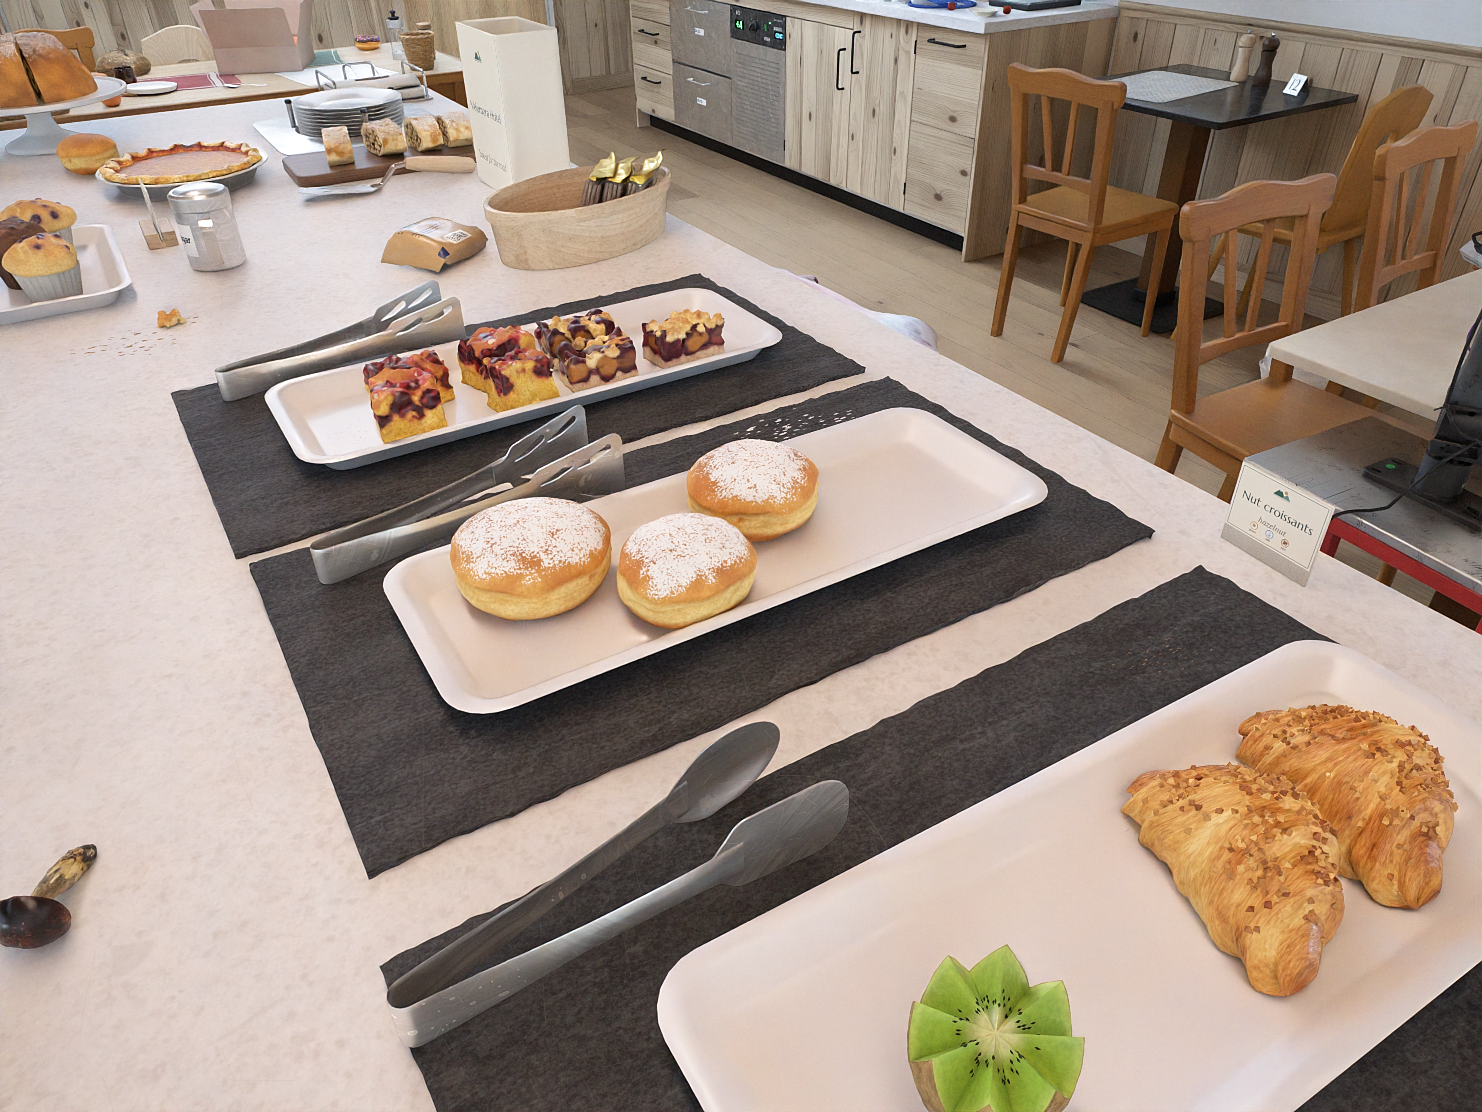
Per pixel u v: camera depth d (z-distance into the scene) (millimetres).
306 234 1400
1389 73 3330
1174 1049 438
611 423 922
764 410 952
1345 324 1829
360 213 1475
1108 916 492
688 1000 440
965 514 783
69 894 523
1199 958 473
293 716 628
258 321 1147
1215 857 468
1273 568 737
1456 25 3147
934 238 4542
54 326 1144
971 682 634
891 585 717
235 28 3856
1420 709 581
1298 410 2198
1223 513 798
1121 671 640
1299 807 477
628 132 6298
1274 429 2130
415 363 924
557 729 606
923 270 4242
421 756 590
